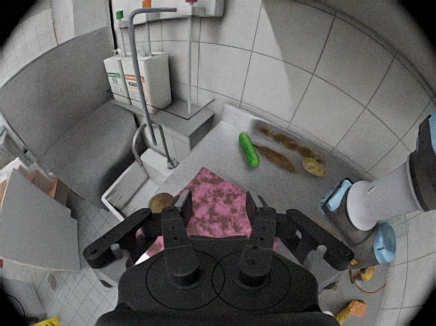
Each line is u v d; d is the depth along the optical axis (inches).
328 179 18.67
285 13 8.53
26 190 16.68
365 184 6.36
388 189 3.83
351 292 8.69
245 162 18.79
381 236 5.35
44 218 21.79
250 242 2.33
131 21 8.05
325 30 7.78
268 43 12.29
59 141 19.50
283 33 10.53
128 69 17.28
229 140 20.81
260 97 18.37
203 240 2.73
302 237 2.85
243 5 9.58
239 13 10.60
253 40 12.79
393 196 3.44
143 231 3.52
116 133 35.31
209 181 16.65
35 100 10.55
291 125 18.87
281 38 11.10
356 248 6.78
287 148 20.49
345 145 15.58
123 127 36.75
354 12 3.65
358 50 7.04
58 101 15.71
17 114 7.65
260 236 2.48
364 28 4.78
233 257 2.26
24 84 6.73
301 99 15.41
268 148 20.70
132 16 7.66
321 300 8.93
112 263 1.97
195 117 23.26
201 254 2.33
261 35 11.88
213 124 26.72
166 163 44.85
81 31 17.42
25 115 9.53
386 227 5.67
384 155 11.92
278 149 20.90
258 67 15.27
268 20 10.05
